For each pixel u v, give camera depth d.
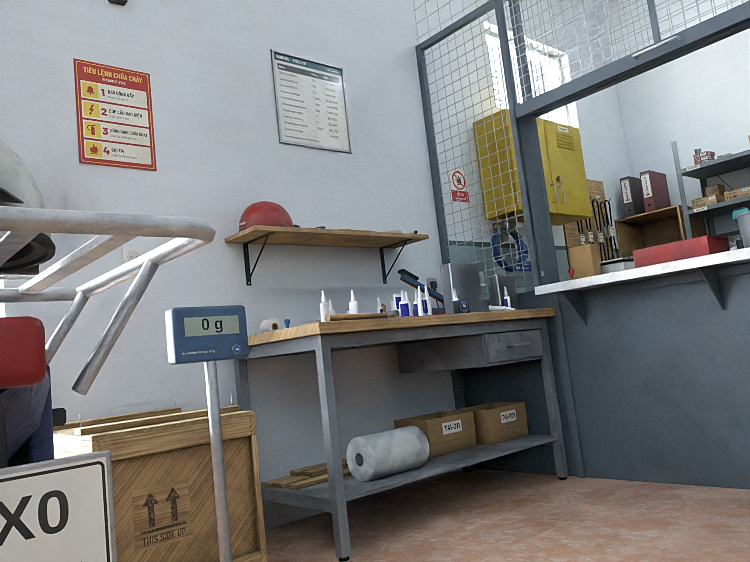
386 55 3.654
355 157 3.373
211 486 1.877
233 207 2.853
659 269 2.537
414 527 2.477
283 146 3.084
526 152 3.113
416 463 2.553
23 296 0.885
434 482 3.278
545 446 3.176
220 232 2.791
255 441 1.972
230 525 1.895
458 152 3.928
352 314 2.358
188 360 1.704
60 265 0.731
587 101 5.061
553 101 2.902
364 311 3.243
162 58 2.747
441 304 3.613
